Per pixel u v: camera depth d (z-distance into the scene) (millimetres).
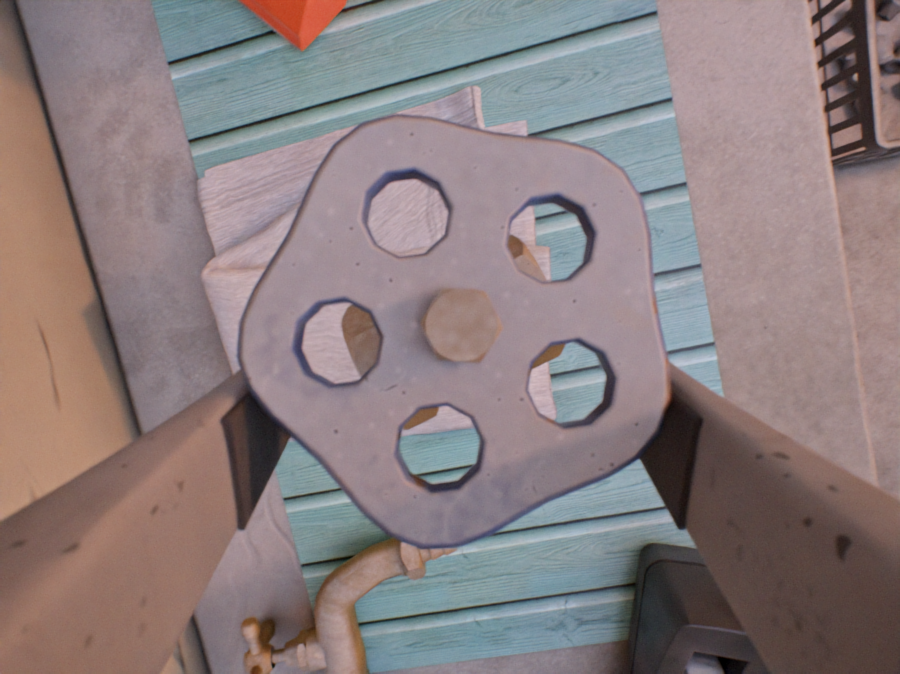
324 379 74
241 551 357
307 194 73
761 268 301
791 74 287
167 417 350
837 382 304
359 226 72
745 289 303
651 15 290
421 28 303
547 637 341
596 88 297
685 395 73
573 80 298
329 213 72
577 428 72
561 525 331
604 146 301
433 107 305
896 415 892
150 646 51
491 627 344
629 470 322
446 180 72
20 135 316
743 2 285
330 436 72
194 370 344
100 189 335
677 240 303
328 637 320
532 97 301
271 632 350
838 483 51
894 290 868
